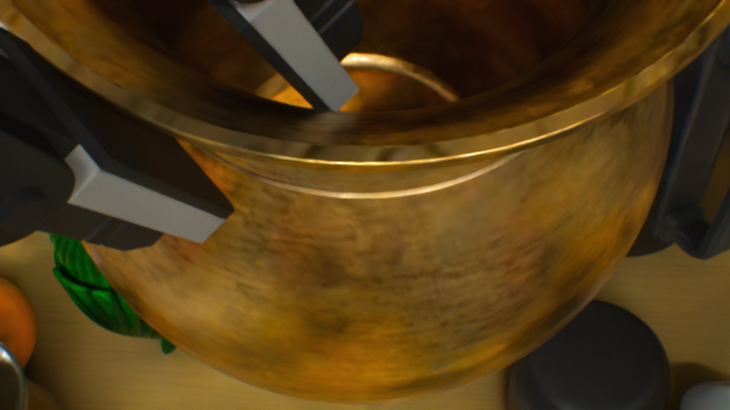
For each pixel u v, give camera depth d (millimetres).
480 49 268
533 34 253
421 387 173
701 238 436
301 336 155
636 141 160
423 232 141
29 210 78
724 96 382
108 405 461
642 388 366
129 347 483
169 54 114
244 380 182
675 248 491
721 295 469
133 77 101
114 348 483
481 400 443
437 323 154
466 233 143
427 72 278
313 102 109
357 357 158
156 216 102
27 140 74
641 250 477
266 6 85
